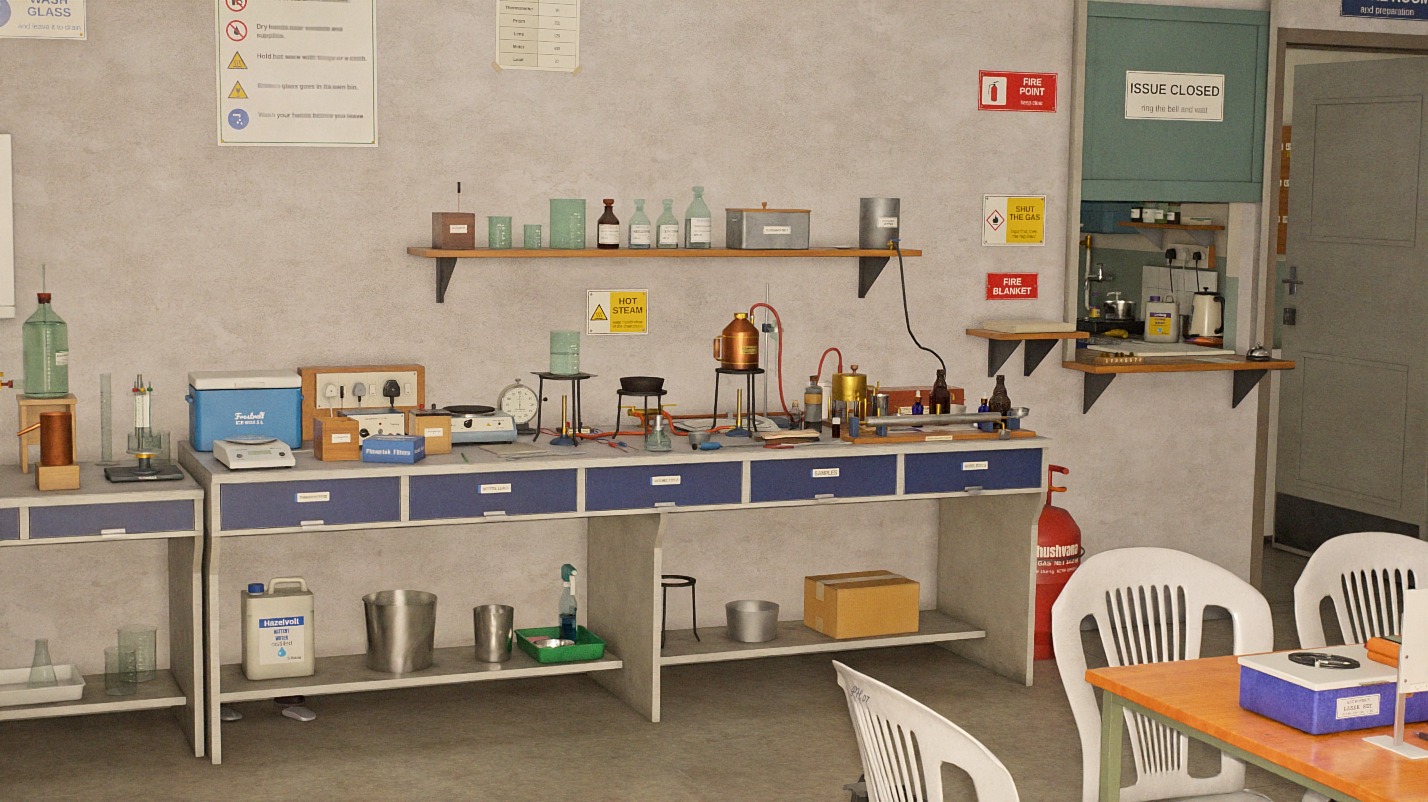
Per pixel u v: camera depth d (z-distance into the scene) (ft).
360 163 19.144
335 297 19.192
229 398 18.043
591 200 20.067
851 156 21.109
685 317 20.590
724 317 20.756
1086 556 22.778
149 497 16.832
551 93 19.789
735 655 19.965
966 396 21.954
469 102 19.484
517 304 19.891
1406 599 9.320
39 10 17.890
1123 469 22.841
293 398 18.243
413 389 19.128
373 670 18.968
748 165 20.673
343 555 19.496
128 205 18.372
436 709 19.103
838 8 20.867
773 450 18.710
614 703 19.421
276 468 17.122
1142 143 22.387
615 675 19.706
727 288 20.733
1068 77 22.008
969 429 20.446
